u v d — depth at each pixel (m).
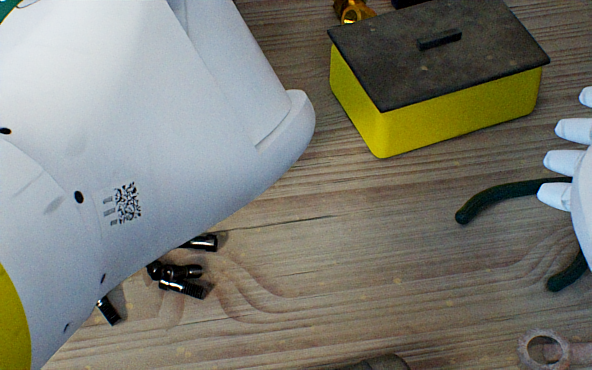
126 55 0.455
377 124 0.868
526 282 0.828
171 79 0.466
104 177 0.435
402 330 0.802
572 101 0.933
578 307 0.816
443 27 0.903
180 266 0.810
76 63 0.447
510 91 0.892
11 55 0.454
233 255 0.837
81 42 0.451
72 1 0.464
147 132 0.454
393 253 0.841
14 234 0.396
